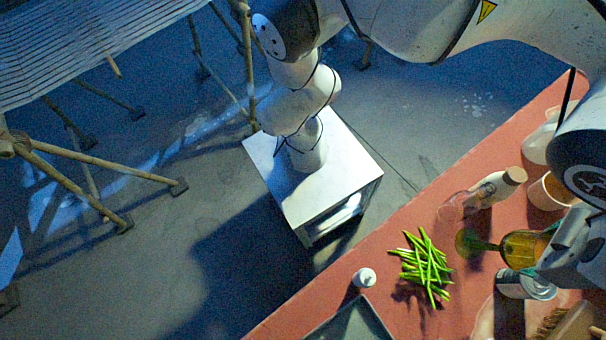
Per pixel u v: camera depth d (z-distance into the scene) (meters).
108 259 1.523
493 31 0.280
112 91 2.063
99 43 1.007
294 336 0.631
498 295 0.624
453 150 1.583
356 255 0.691
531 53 1.813
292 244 1.455
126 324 1.374
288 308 0.657
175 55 2.156
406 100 1.759
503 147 0.771
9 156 0.861
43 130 1.971
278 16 0.329
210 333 1.319
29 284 1.510
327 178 0.970
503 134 0.787
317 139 0.831
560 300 0.608
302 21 0.330
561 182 0.261
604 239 0.278
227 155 1.725
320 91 0.638
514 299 0.618
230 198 1.601
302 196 0.952
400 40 0.275
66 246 1.581
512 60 1.805
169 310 1.381
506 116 1.639
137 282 1.455
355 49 1.988
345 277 0.672
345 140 1.026
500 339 0.590
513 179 0.566
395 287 0.652
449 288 0.640
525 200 0.705
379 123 1.709
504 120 1.629
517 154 0.758
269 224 1.513
